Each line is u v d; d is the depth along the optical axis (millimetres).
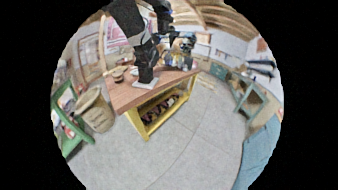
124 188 143
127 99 183
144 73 208
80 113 214
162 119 620
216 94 1341
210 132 645
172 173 344
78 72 738
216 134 620
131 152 440
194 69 595
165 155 468
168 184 261
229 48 1502
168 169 373
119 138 508
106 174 177
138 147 489
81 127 261
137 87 236
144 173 320
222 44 1638
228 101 1201
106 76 326
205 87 1518
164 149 509
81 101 292
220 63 2359
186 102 1002
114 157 351
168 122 727
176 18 1390
